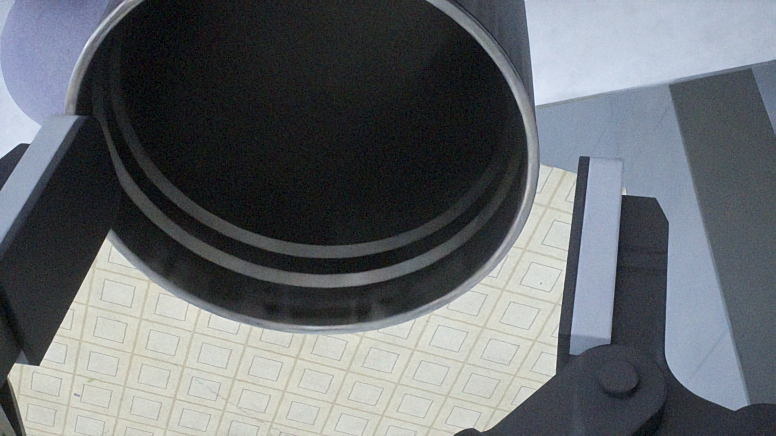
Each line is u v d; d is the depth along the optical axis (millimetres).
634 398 134
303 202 260
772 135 998
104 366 1588
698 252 855
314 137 278
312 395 1599
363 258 247
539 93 396
